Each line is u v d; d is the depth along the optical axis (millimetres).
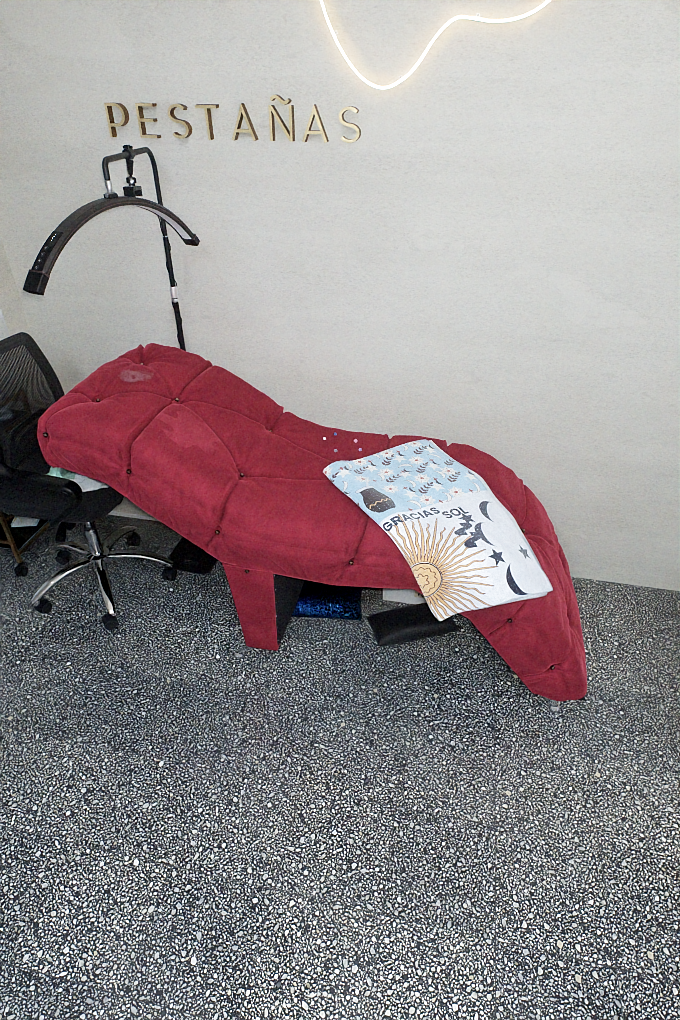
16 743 1962
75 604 2492
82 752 1939
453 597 1761
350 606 2394
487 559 1733
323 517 1859
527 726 2036
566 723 2047
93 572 2657
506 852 1697
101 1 1773
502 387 2222
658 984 1447
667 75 1616
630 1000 1421
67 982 1439
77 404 1843
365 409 2389
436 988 1437
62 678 2180
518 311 2053
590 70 1643
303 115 1842
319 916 1561
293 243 2071
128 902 1583
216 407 2072
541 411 2246
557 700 1989
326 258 2078
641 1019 1392
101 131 1983
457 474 2000
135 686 2155
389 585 1860
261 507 1865
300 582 2378
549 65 1654
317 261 2090
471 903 1590
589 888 1622
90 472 1834
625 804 1815
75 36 1839
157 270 2225
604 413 2202
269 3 1698
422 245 1991
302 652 2293
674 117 1665
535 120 1733
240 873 1645
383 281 2085
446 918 1560
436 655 2288
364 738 1992
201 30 1767
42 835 1722
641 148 1721
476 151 1806
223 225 2082
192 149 1960
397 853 1692
